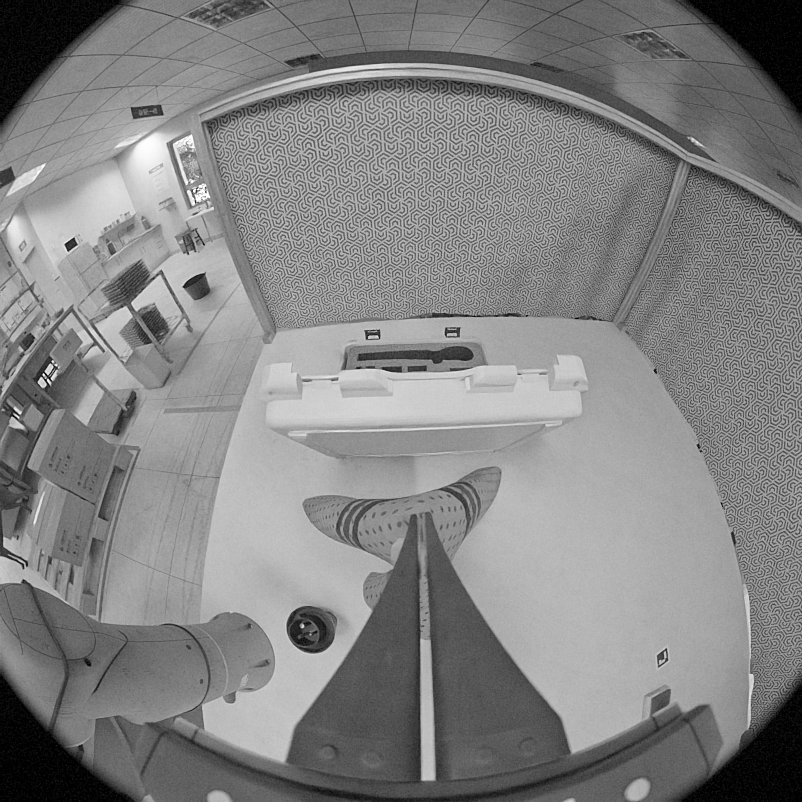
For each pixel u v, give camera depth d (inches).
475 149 16.87
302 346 29.40
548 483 18.95
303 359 28.07
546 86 10.25
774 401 9.36
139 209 123.27
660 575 12.73
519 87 10.81
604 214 20.21
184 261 145.04
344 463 20.71
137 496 44.19
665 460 18.83
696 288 17.68
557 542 16.08
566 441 21.09
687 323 20.05
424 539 4.56
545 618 12.88
